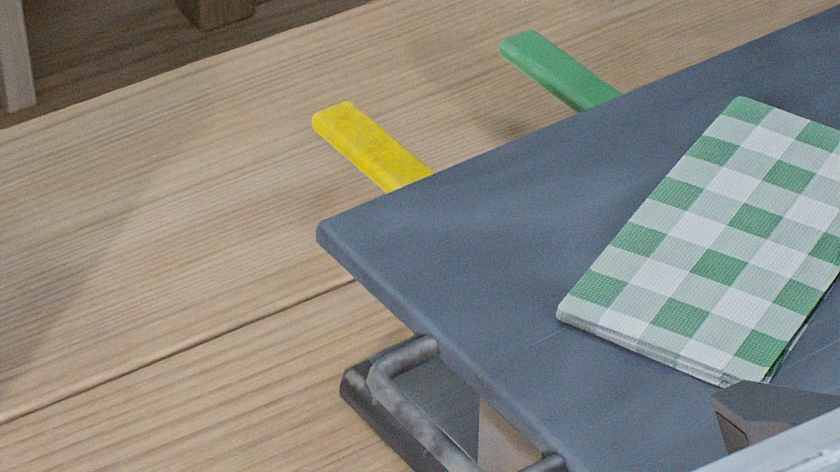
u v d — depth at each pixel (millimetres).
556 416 737
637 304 775
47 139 1068
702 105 895
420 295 791
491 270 803
